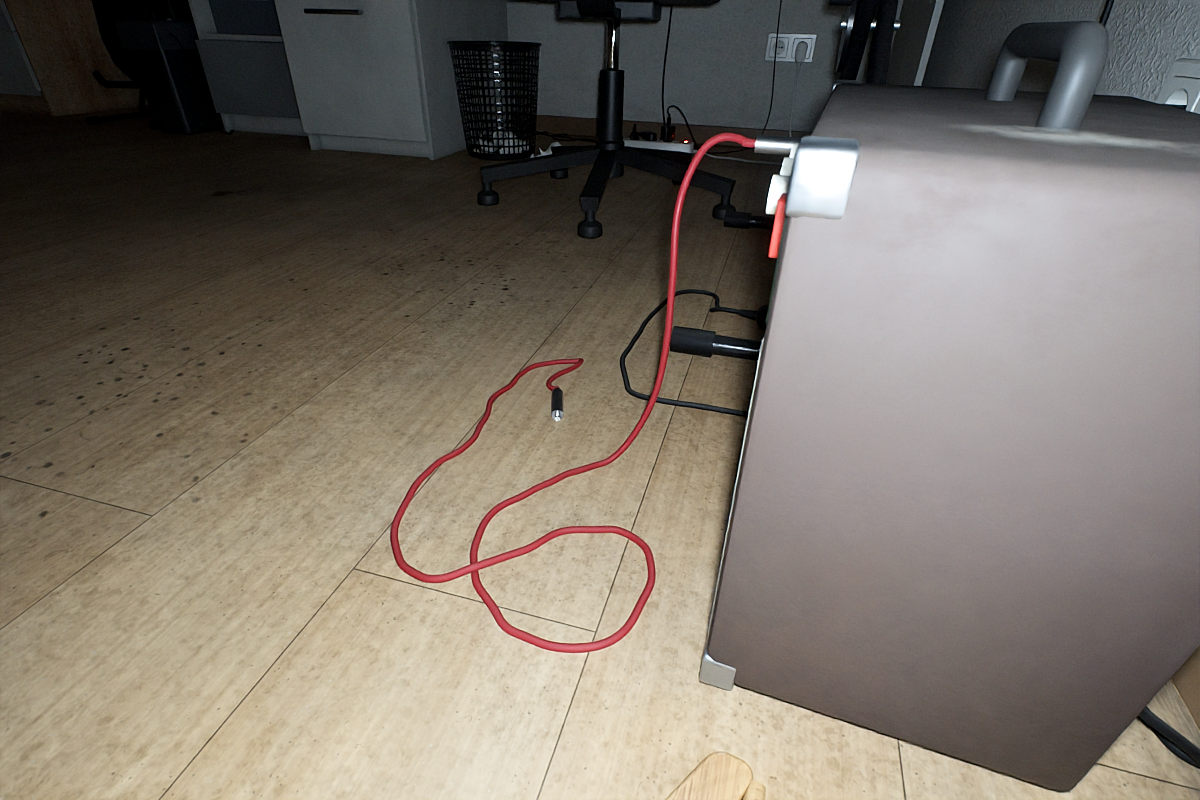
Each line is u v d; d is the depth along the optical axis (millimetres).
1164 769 348
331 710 367
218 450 582
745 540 309
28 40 2236
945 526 266
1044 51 280
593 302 910
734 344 744
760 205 1426
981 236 206
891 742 358
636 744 354
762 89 2019
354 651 401
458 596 441
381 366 729
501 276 992
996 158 202
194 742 349
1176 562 238
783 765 345
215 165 1667
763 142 457
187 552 472
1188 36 521
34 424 612
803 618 322
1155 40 569
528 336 807
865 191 211
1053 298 208
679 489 548
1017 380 225
